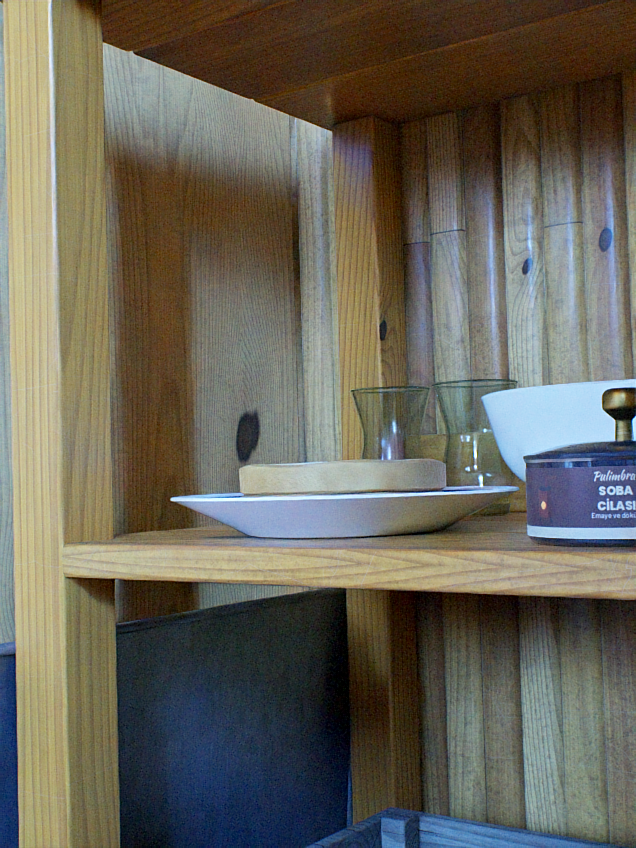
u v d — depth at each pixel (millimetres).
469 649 877
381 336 878
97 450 634
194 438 863
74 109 632
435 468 602
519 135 860
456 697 882
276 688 830
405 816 812
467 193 885
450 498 557
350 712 886
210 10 678
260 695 815
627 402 491
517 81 819
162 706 733
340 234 899
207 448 875
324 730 881
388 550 494
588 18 707
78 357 626
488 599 868
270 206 954
